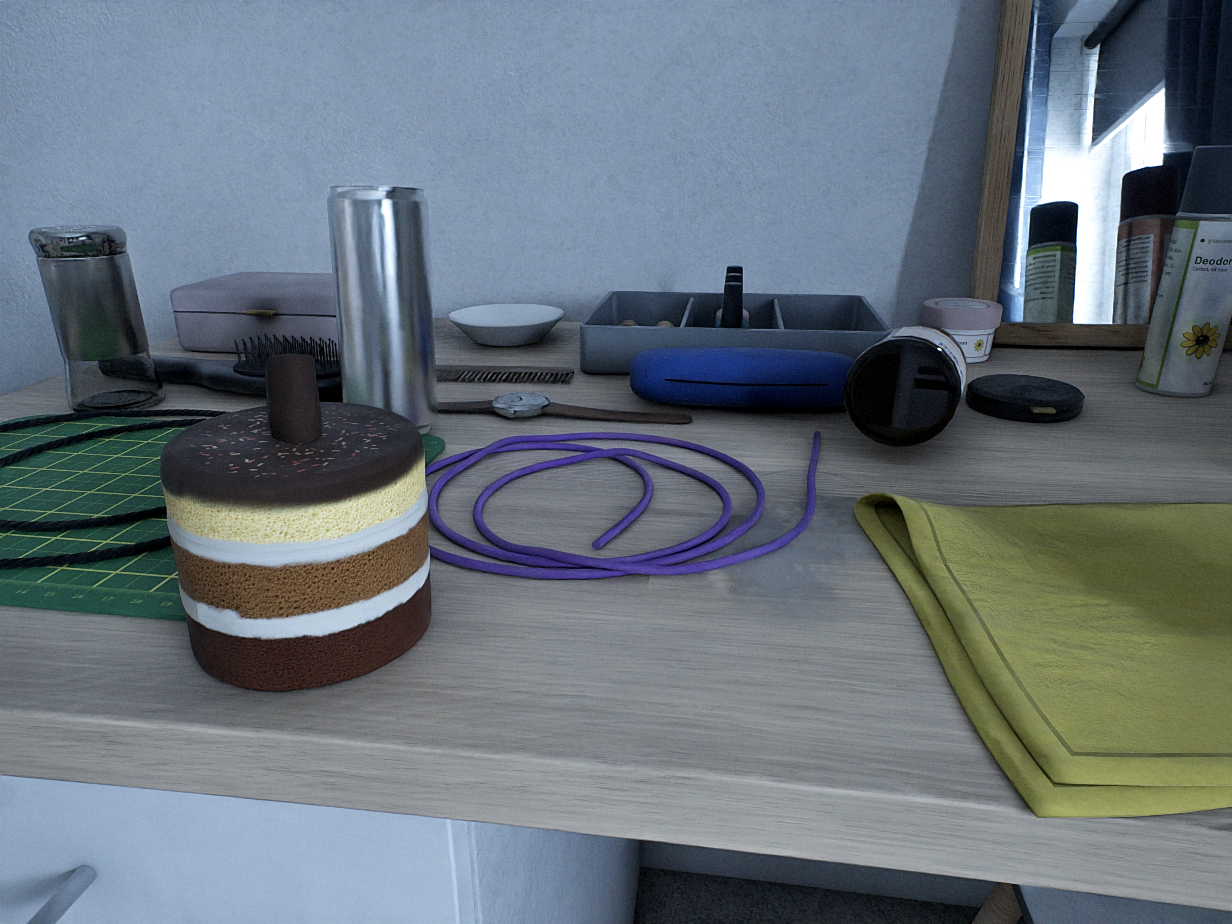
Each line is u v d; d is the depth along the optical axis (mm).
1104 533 381
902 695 274
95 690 280
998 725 258
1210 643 298
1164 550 365
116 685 282
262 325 718
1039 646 294
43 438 514
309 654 272
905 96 767
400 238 472
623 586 342
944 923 1054
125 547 364
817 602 330
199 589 267
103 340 554
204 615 271
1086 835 228
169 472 259
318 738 257
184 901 337
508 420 552
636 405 583
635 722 262
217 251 918
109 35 852
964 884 1063
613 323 808
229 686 281
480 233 869
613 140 817
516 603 330
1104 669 282
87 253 535
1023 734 251
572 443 508
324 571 264
